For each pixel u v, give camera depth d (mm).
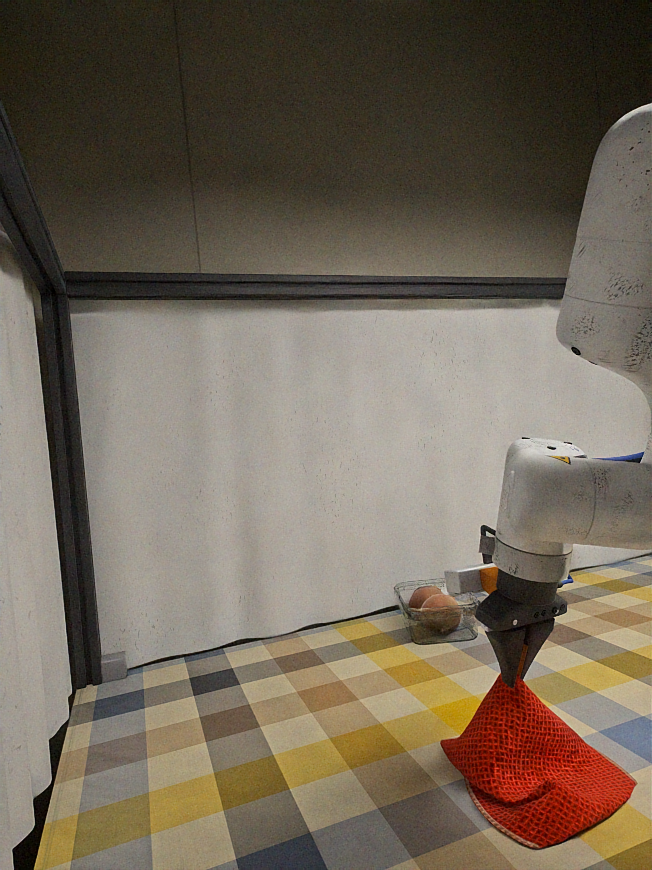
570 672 817
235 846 528
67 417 941
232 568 1083
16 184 562
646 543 450
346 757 654
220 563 1066
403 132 1401
